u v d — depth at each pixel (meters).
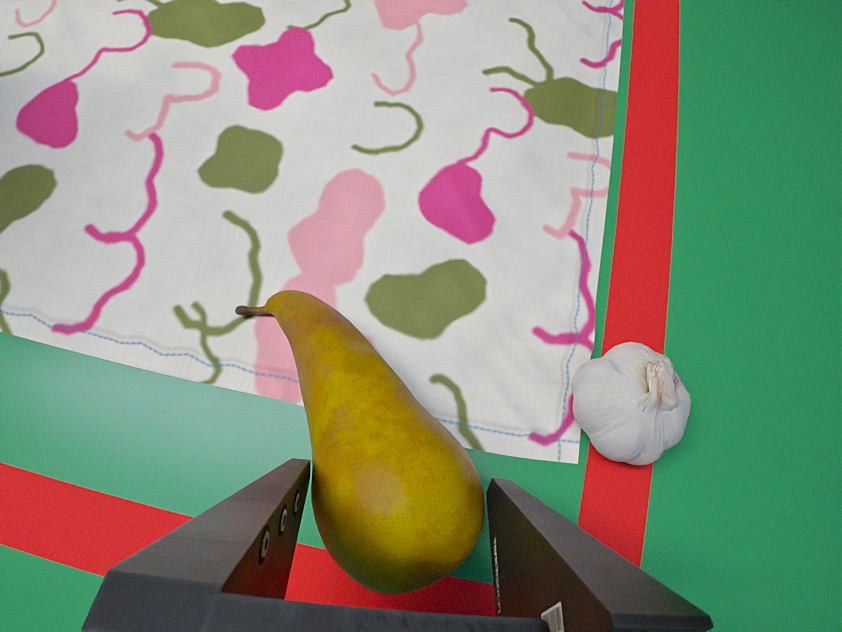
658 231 0.256
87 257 0.225
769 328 0.247
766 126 0.286
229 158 0.245
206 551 0.086
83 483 0.198
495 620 0.072
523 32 0.286
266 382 0.216
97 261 0.224
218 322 0.222
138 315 0.219
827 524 0.221
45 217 0.228
